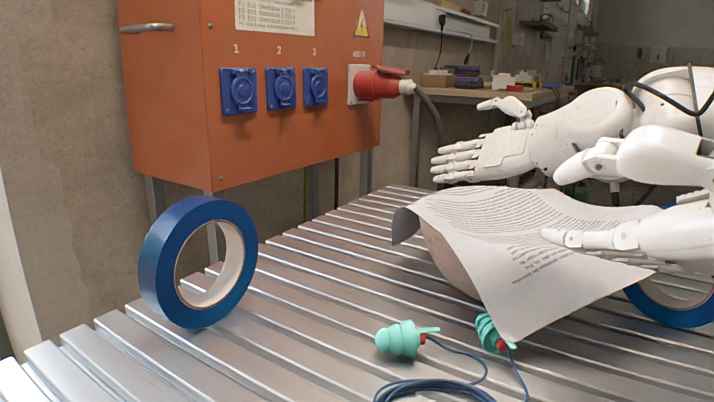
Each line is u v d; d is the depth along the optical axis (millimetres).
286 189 1296
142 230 919
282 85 771
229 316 405
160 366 333
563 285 344
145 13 686
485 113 2830
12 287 803
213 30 642
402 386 308
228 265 421
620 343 369
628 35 7947
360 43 973
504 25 2873
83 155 784
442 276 491
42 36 682
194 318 369
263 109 758
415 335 340
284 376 328
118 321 388
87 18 741
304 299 438
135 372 323
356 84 960
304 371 339
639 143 180
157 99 719
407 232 512
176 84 680
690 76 407
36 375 324
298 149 856
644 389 310
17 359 971
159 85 707
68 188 770
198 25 620
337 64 915
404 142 1906
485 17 2525
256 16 706
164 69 689
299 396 308
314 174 1236
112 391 316
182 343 368
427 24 1760
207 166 683
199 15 616
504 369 339
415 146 1830
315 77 844
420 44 1874
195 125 676
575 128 467
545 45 4126
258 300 434
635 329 389
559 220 473
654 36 7699
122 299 901
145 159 783
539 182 2581
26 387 294
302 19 800
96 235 831
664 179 181
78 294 817
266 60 744
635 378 329
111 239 860
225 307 402
